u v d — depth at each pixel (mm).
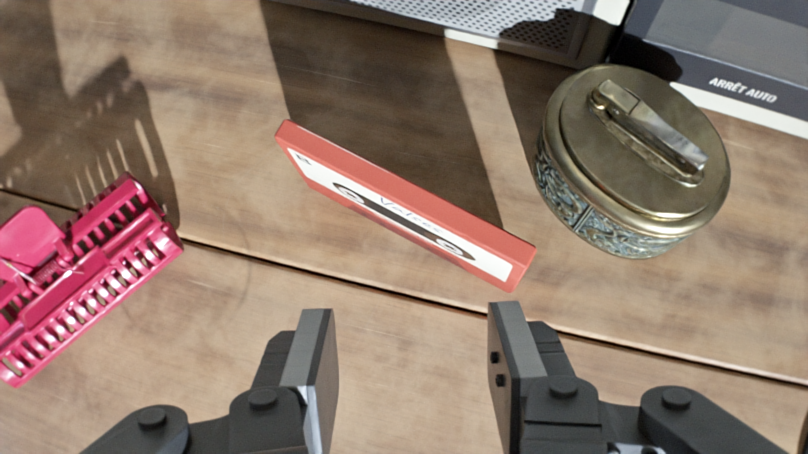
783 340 274
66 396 291
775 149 294
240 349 290
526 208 296
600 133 240
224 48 325
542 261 290
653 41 255
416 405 280
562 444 92
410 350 285
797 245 283
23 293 265
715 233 287
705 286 282
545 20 266
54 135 322
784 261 282
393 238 297
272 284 296
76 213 286
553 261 290
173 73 324
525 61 312
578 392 114
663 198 233
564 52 286
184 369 290
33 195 316
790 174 291
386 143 307
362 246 297
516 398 123
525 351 131
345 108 313
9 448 286
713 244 286
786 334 274
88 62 330
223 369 289
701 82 271
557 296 286
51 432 287
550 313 285
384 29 321
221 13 330
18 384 276
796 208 287
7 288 272
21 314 270
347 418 280
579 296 285
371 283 294
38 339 295
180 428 108
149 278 286
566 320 283
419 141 307
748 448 95
